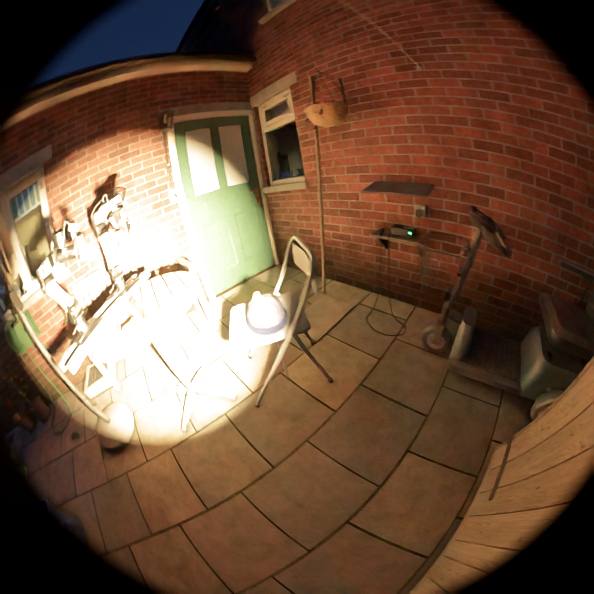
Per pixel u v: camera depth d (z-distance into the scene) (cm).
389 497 48.0
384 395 99.5
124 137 96.2
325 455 74.8
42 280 33.7
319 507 49.9
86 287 110.6
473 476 39.4
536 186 52.5
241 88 154.4
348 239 183.2
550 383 38.1
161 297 79.7
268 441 84.2
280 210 228.7
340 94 112.2
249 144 195.2
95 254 48.0
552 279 62.0
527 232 70.4
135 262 147.7
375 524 36.9
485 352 84.7
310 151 162.6
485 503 19.9
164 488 48.8
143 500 36.2
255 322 89.9
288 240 243.3
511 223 78.1
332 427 88.4
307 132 153.1
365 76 90.0
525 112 31.6
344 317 165.3
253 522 42.1
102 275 119.3
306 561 23.2
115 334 57.5
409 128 97.9
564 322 36.3
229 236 217.7
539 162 42.9
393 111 97.2
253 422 94.8
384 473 60.1
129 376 121.3
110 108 67.6
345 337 145.4
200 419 95.1
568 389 16.9
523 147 47.1
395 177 125.9
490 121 55.0
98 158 85.1
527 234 70.8
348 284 210.2
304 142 161.2
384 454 69.1
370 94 98.5
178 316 66.3
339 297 190.4
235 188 203.8
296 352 139.5
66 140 47.7
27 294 53.0
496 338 89.4
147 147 119.0
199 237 191.8
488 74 32.9
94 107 53.2
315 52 93.5
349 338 143.9
